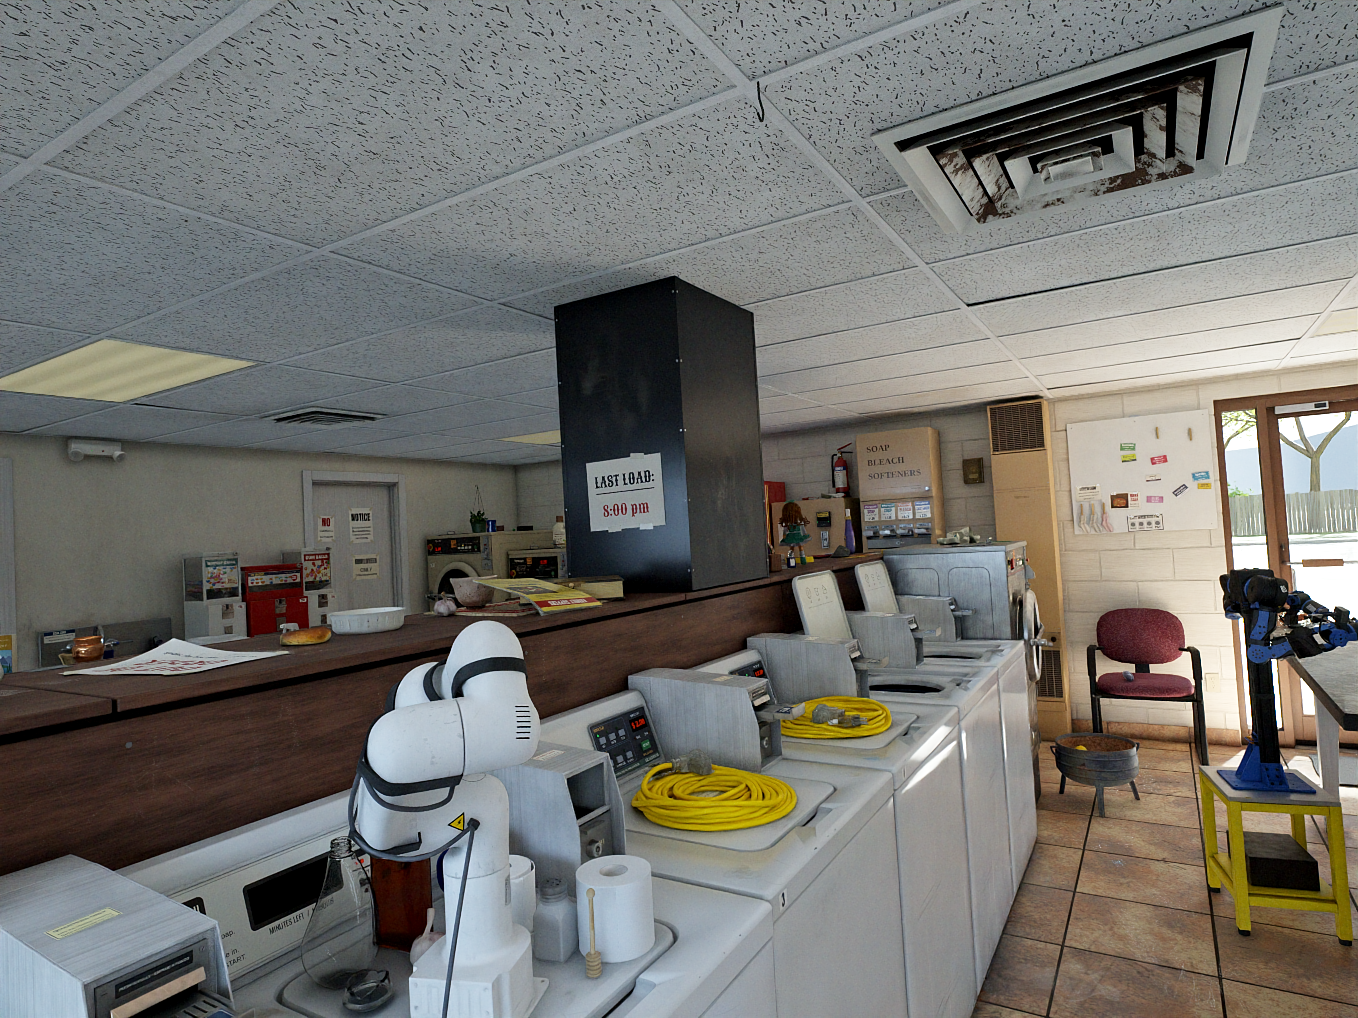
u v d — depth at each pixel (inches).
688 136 61.08
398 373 137.73
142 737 43.10
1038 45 51.84
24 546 175.46
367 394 154.70
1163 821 146.53
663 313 94.22
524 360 133.15
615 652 80.36
